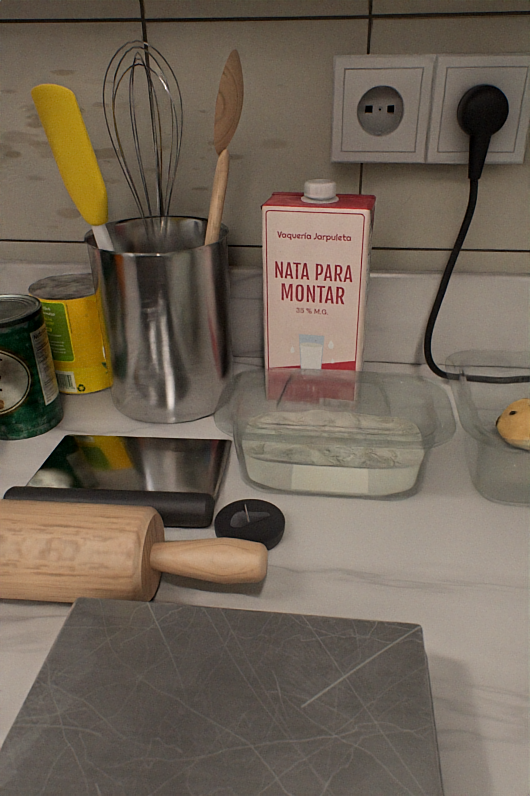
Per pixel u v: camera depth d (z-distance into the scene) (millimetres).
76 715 275
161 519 401
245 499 462
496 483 493
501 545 433
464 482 495
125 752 260
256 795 245
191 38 563
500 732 316
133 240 600
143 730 268
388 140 551
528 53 509
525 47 538
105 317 543
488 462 518
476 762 303
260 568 369
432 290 633
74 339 595
